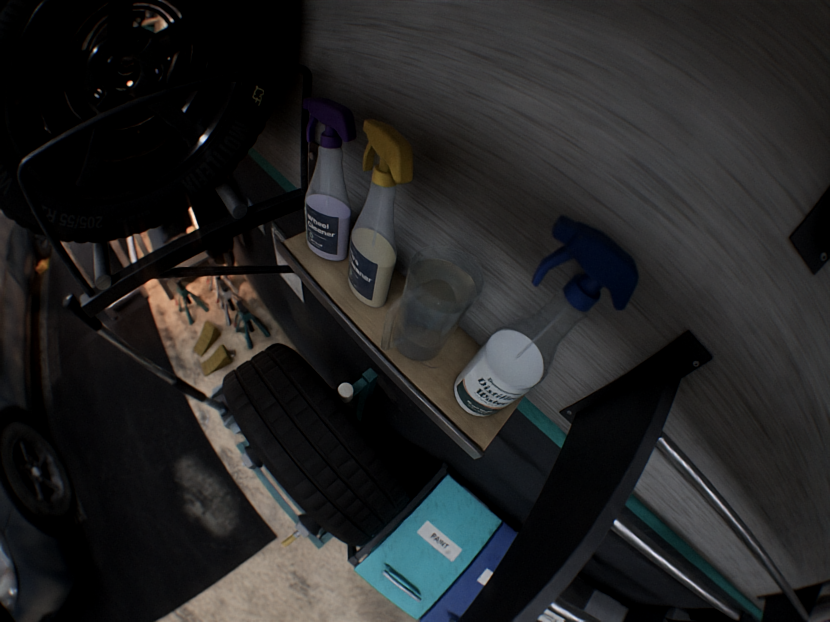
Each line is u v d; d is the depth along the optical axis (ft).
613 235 0.861
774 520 0.562
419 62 0.966
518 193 1.033
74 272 0.810
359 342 1.456
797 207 0.356
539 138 0.863
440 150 1.157
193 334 4.952
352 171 1.619
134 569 1.915
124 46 0.535
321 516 1.533
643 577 1.608
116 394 3.578
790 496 0.492
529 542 0.743
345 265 1.720
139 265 1.192
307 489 1.534
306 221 1.570
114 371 3.790
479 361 1.142
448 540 2.307
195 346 4.787
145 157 1.126
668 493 1.110
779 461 0.560
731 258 0.590
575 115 0.739
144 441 3.392
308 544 3.473
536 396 1.518
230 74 0.949
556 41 0.626
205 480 3.504
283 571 3.058
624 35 0.486
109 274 1.025
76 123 0.831
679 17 0.341
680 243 0.703
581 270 1.011
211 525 3.092
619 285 0.692
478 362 1.150
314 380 1.940
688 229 0.665
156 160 1.180
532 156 0.917
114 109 0.598
